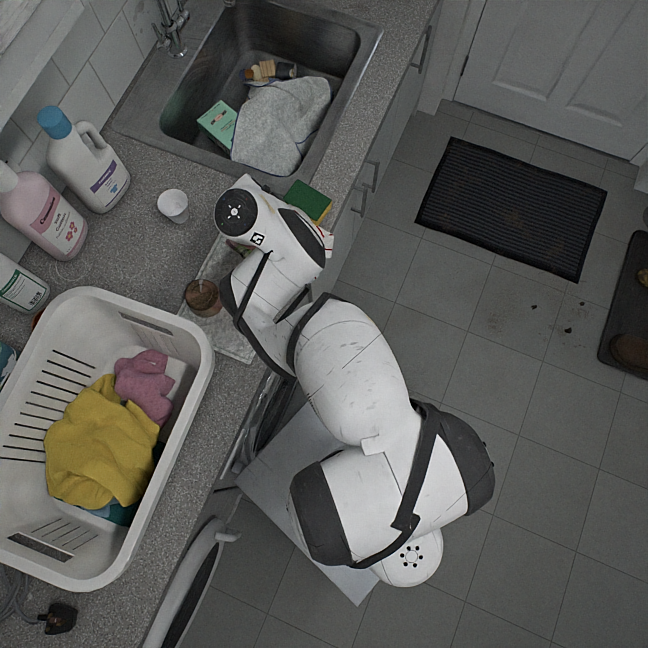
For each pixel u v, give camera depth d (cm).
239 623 176.2
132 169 120.7
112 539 96.1
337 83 146.6
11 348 104.1
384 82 126.3
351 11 132.1
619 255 209.9
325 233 114.4
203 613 177.2
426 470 50.0
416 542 56.1
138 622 95.6
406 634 174.7
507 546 181.6
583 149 223.0
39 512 96.1
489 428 192.3
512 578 178.9
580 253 209.2
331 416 50.8
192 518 100.3
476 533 182.8
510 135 225.3
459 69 212.2
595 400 194.6
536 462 188.9
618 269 208.3
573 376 197.1
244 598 178.3
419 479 49.6
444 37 189.1
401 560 56.1
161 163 121.1
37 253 115.4
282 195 118.3
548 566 179.7
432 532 57.5
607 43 177.1
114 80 121.2
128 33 119.5
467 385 196.7
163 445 103.1
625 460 188.7
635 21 166.7
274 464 119.4
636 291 205.4
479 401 195.0
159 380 101.5
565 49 185.7
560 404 194.4
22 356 88.6
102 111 121.5
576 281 206.1
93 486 92.0
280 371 64.6
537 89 206.2
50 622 93.8
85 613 96.1
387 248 211.9
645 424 192.0
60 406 99.0
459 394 195.8
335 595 178.1
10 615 95.8
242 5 136.7
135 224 117.0
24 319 111.4
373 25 130.4
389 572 56.6
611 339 200.4
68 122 95.8
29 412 92.0
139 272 113.9
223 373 107.7
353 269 209.7
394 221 215.1
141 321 110.9
